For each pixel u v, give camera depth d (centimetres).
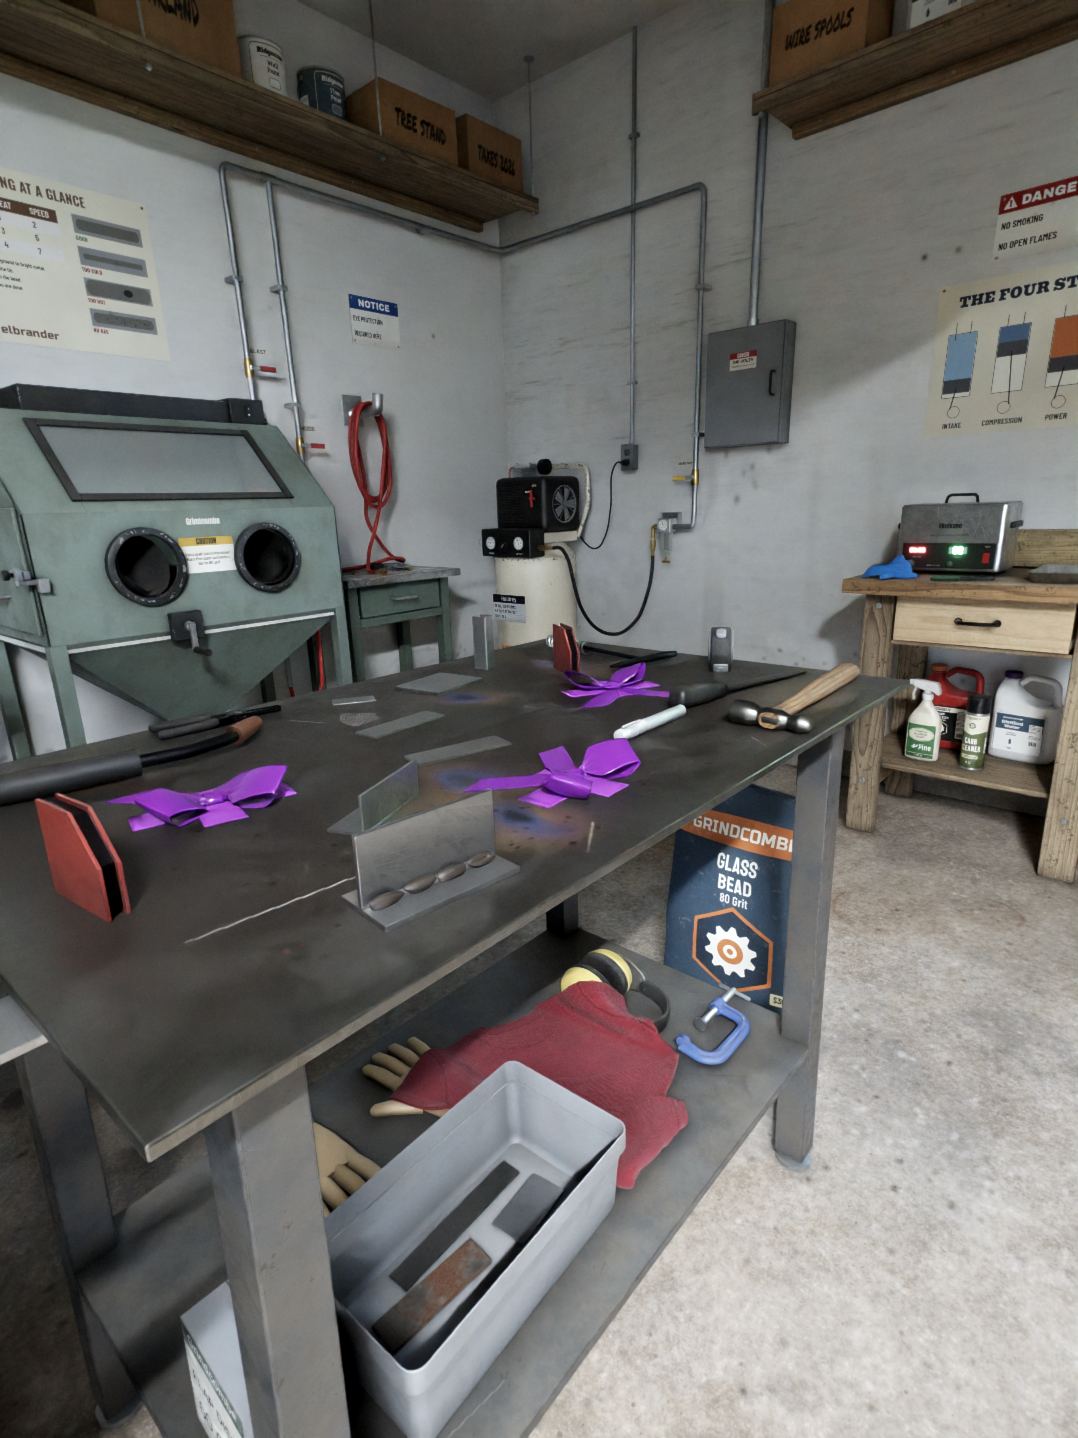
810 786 115.5
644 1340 108.7
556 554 342.3
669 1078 118.3
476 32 302.7
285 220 290.6
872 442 280.5
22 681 250.2
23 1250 125.5
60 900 57.0
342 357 316.6
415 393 346.5
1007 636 221.8
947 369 260.3
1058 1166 134.4
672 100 300.8
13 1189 136.6
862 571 292.9
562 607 349.1
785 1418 99.7
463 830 58.1
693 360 318.2
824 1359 106.0
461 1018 135.9
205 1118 36.9
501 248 361.5
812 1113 133.2
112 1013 44.1
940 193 251.5
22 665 249.5
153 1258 95.4
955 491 266.9
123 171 249.6
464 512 379.6
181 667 233.8
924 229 256.3
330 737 94.5
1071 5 214.7
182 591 222.1
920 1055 160.3
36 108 231.3
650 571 346.5
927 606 233.7
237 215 277.5
